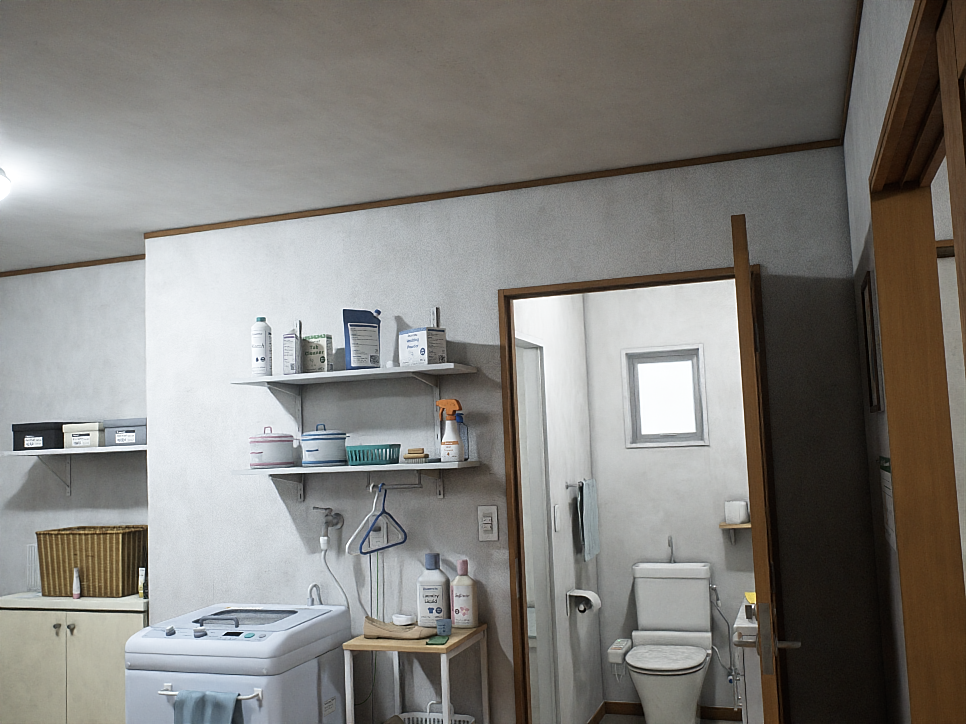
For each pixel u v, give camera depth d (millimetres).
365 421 3447
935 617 1921
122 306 4246
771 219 3016
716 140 2928
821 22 2116
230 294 3681
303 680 2978
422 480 3356
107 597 3829
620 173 3183
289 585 3505
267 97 2427
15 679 3876
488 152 2956
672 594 4782
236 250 3686
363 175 3149
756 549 2148
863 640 2840
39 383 4375
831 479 2902
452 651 2917
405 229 3447
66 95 2360
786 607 2919
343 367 3493
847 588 2865
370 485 3177
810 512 2915
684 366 5135
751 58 2302
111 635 3732
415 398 3387
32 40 2046
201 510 3656
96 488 4224
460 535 3293
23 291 4446
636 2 1983
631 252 3160
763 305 3005
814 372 2940
